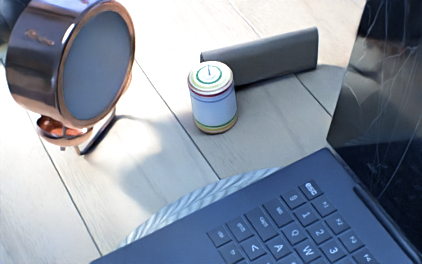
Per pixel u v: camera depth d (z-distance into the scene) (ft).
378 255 1.987
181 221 2.121
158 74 2.575
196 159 2.332
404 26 1.788
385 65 1.887
